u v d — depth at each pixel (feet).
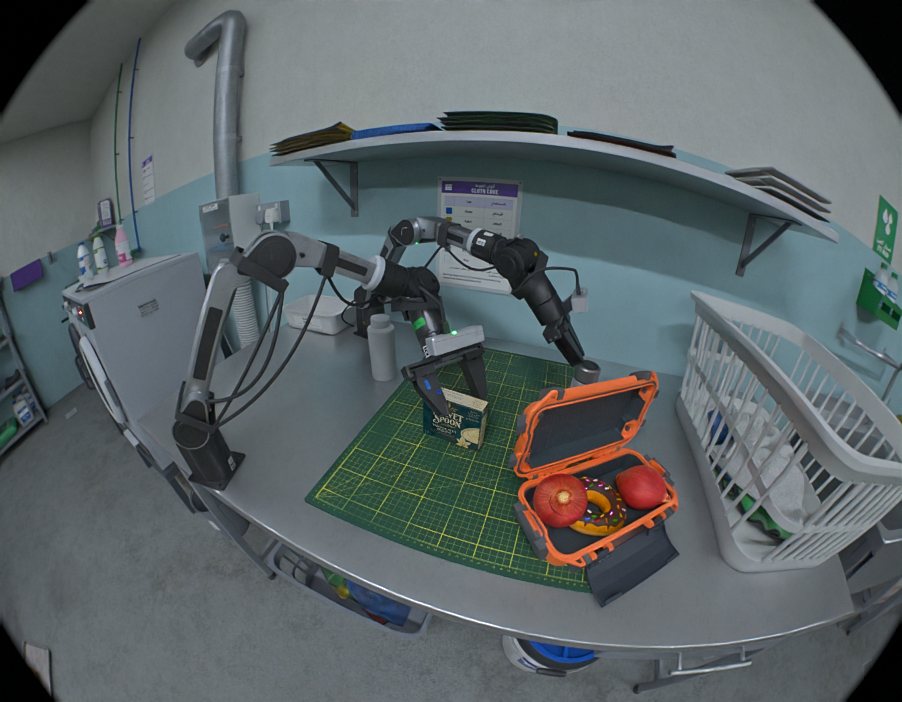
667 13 1.003
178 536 3.320
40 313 4.123
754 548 0.993
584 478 1.409
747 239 1.770
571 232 2.387
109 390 2.480
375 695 2.127
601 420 1.513
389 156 2.369
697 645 0.690
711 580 0.936
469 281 2.903
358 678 2.283
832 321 1.591
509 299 2.875
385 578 1.090
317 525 1.274
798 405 0.690
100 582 2.021
